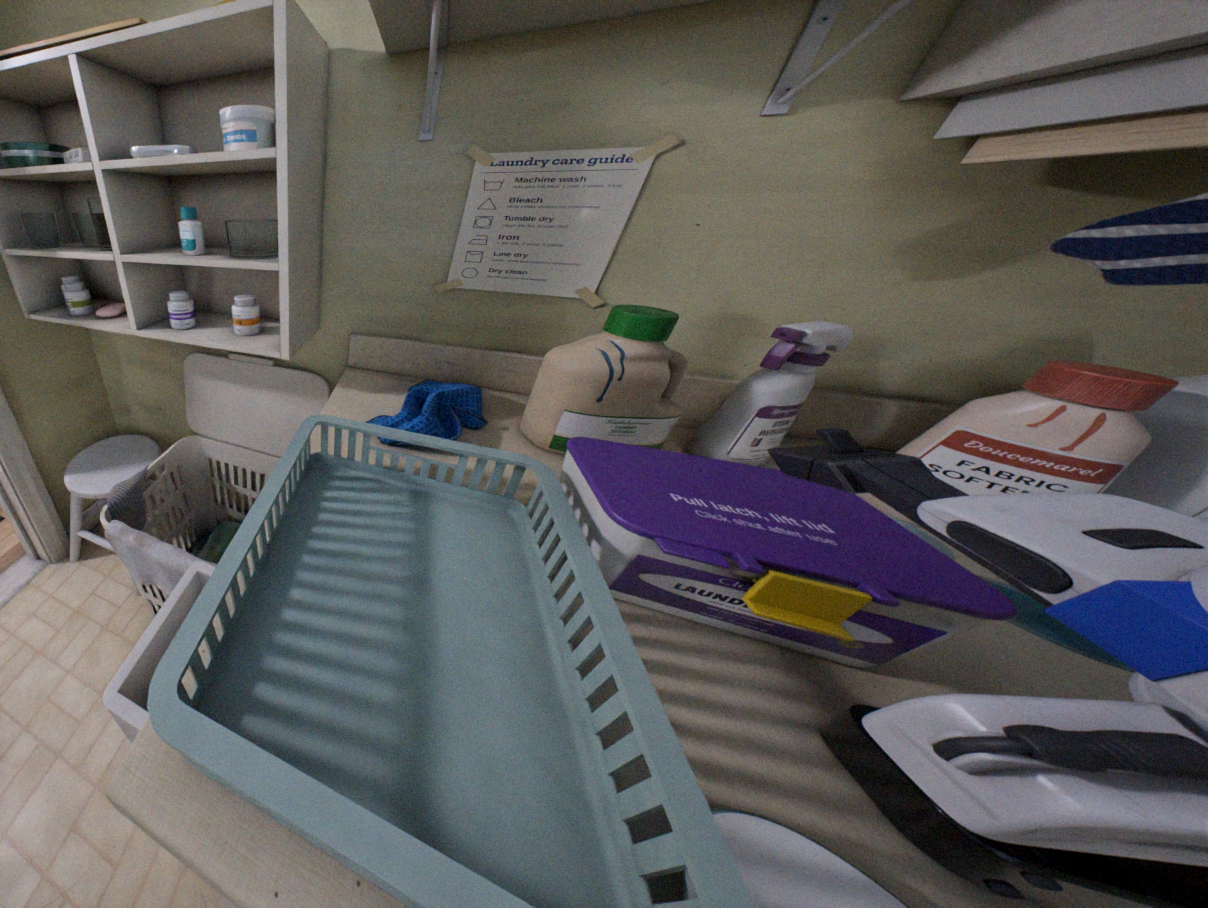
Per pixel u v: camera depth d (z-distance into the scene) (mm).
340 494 416
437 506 398
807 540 251
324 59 530
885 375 463
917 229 404
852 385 479
